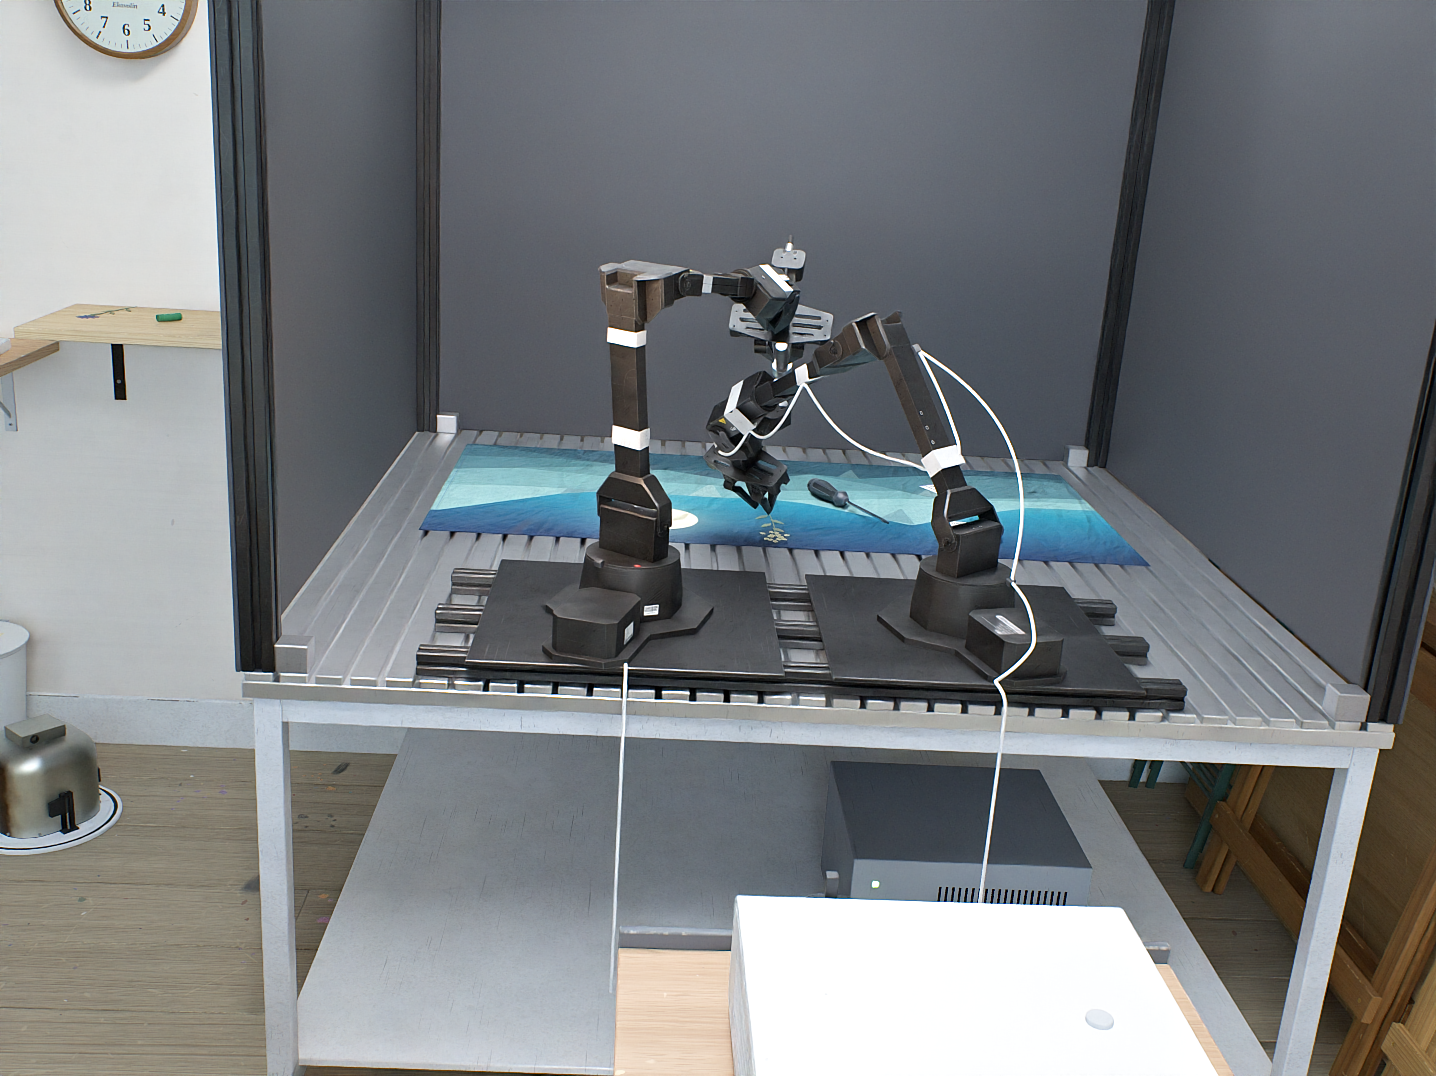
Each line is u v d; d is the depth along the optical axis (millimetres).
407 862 2417
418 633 1860
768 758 2878
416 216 2766
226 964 2494
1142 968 823
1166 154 2691
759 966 802
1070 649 1847
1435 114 1754
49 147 2878
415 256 2778
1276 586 2130
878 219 2830
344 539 2209
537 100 2744
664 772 2792
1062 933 853
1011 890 2140
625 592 1791
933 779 2382
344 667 1740
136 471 3087
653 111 2756
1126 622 2066
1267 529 2171
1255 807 2859
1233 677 1887
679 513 2451
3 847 2797
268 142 1714
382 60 2366
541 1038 1996
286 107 1787
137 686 3237
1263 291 2228
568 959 2179
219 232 1552
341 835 2935
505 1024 2021
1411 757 2478
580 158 2779
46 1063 2223
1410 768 2476
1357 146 1948
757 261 2848
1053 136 2791
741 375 2917
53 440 3059
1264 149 2251
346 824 2979
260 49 1522
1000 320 2897
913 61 2741
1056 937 849
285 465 1870
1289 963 2699
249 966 2492
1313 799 2773
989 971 811
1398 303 1819
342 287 2153
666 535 1833
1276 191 2199
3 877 2711
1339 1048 2459
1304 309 2083
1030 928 856
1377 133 1895
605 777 2757
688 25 2711
